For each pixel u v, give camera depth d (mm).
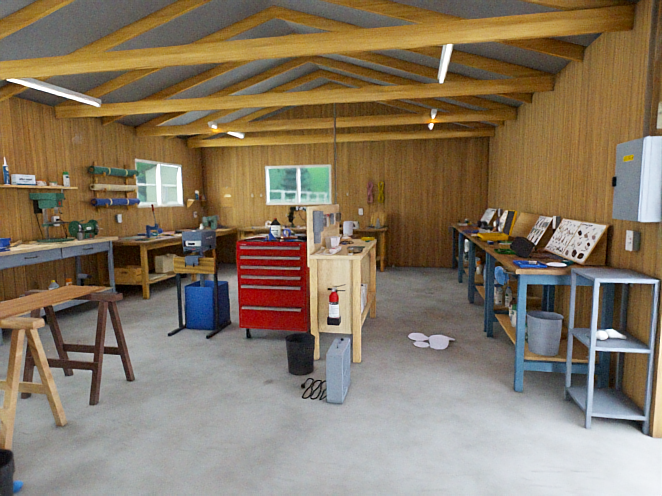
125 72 5043
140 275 5918
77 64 3402
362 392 2957
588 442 2329
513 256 3414
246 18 4700
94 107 5146
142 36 4425
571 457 2196
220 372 3326
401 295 5888
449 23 2830
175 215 7937
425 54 4382
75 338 4189
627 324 2663
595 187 3159
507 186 6185
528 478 2036
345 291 3469
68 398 2914
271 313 3983
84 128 5736
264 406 2772
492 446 2301
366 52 5239
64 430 2507
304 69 6721
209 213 9000
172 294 6103
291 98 4662
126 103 5057
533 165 4831
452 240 8082
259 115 7994
